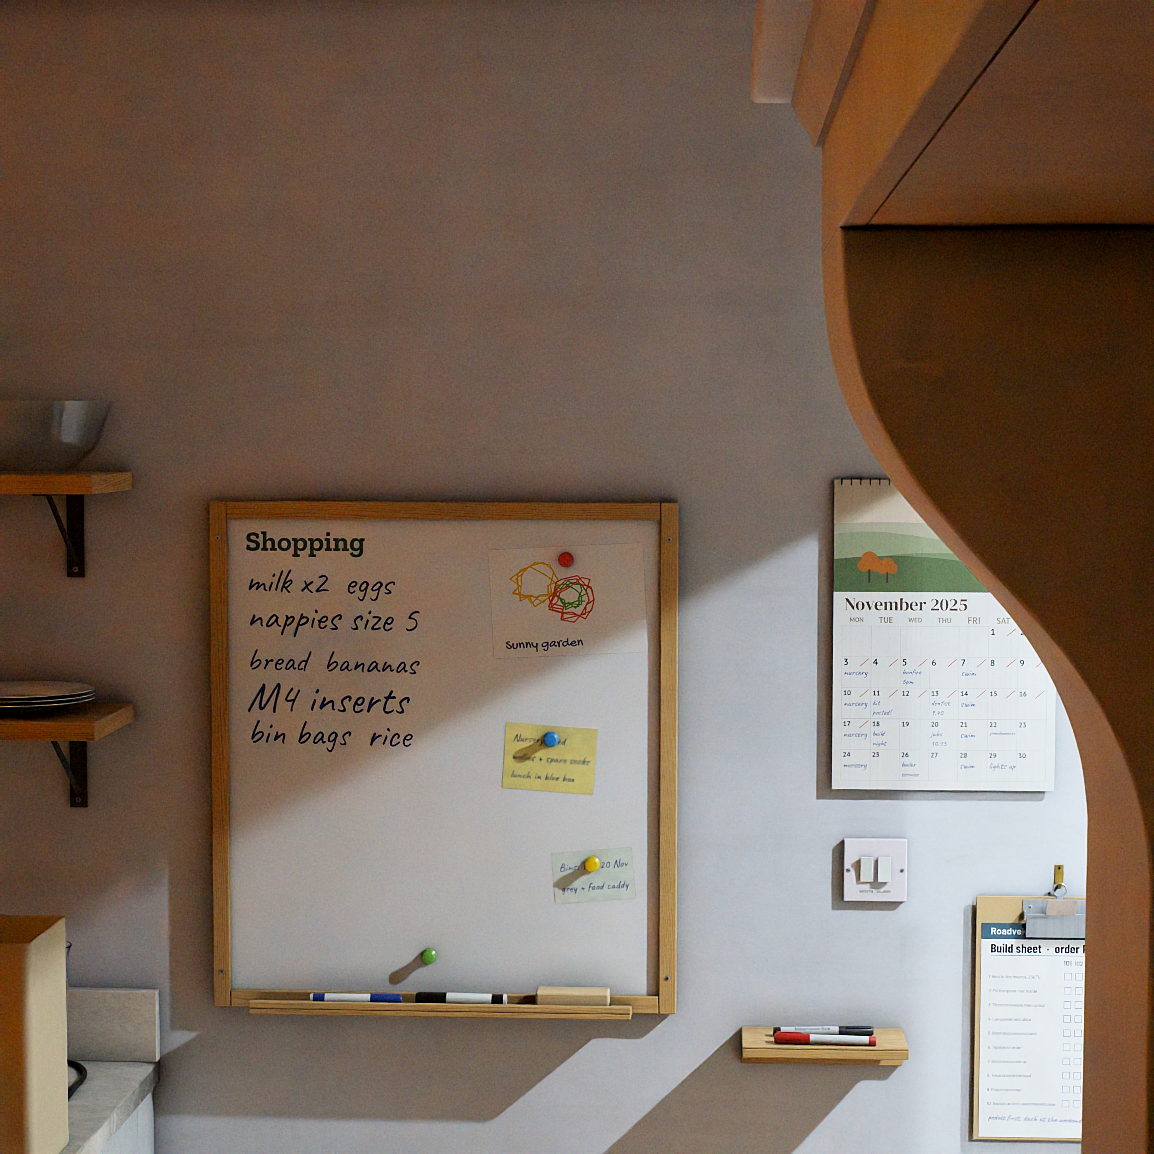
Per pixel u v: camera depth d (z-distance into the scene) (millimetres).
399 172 3349
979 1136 3379
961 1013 3380
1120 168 1356
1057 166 1347
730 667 3367
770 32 1710
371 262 3360
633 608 3356
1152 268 1757
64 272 3385
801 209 3321
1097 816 2029
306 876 3407
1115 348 1763
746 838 3382
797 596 3356
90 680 3420
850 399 1994
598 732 3371
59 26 3363
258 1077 3443
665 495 3357
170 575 3404
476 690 3377
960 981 3377
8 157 3379
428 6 3332
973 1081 3385
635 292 3342
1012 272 1763
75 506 3400
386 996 3369
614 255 3340
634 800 3374
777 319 3333
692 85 3319
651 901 3382
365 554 3373
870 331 1772
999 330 1767
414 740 3386
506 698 3375
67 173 3376
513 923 3395
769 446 3345
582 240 3341
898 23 1183
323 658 3386
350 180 3354
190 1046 3446
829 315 2004
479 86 3336
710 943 3394
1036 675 3333
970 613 3333
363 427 3375
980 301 1766
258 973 3420
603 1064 3414
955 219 1707
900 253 1767
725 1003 3398
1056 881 3360
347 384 3372
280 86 3351
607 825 3378
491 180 3343
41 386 3397
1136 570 1772
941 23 952
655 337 3344
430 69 3338
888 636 3342
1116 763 1842
